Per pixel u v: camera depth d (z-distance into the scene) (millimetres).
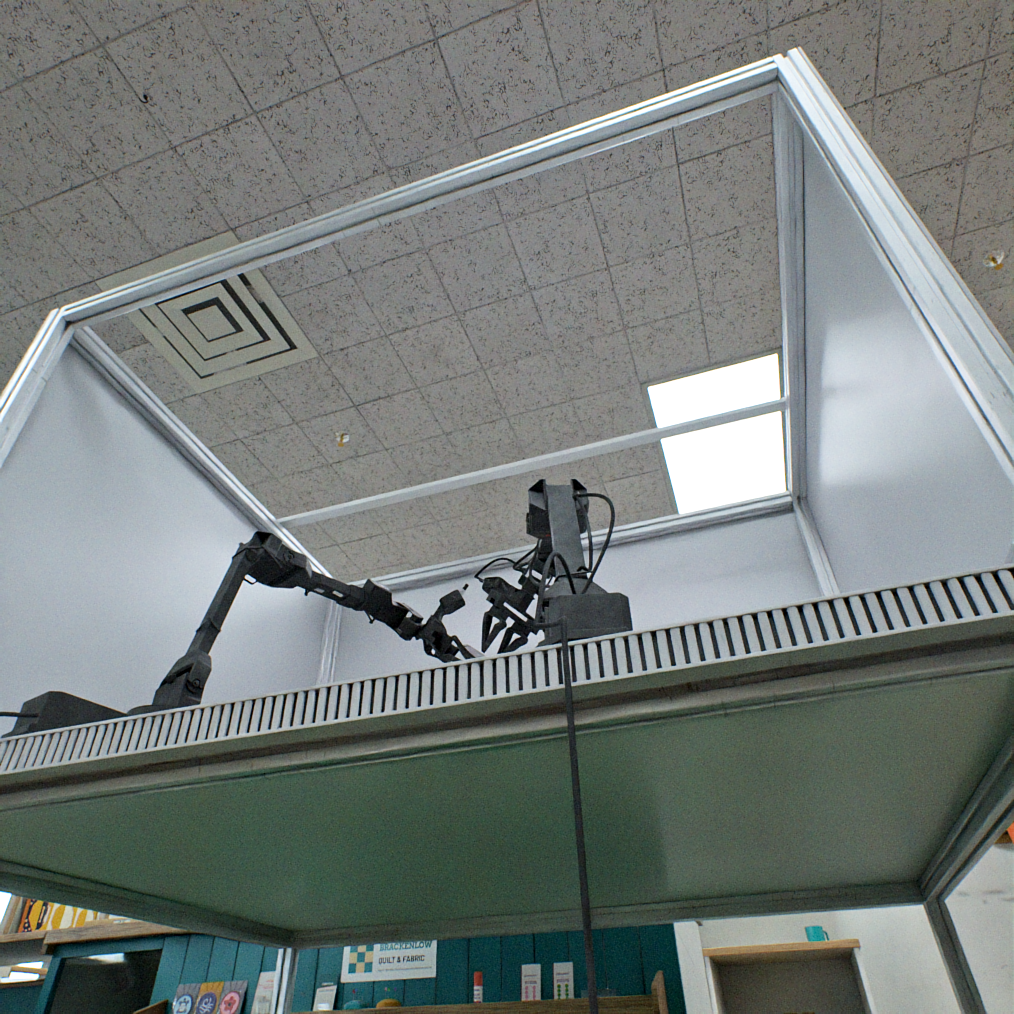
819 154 1064
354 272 2644
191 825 1036
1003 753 839
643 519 3863
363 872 1301
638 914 1614
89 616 1498
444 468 3508
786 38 2065
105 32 2022
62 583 1452
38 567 1407
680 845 1187
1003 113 2245
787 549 2063
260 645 2044
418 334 2869
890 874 1416
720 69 2125
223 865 1239
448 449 3402
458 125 2236
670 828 1099
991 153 2341
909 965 3323
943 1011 3198
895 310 1011
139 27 2018
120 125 2218
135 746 756
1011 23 2055
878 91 2183
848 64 2122
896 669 592
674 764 863
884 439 1199
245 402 3140
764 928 3586
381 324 2829
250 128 2232
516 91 2163
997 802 897
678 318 2832
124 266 2599
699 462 3496
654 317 2827
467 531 3916
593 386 3107
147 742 755
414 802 964
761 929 3588
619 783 916
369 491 3633
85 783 797
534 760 840
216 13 1990
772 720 759
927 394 961
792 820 1079
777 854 1256
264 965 2181
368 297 2728
